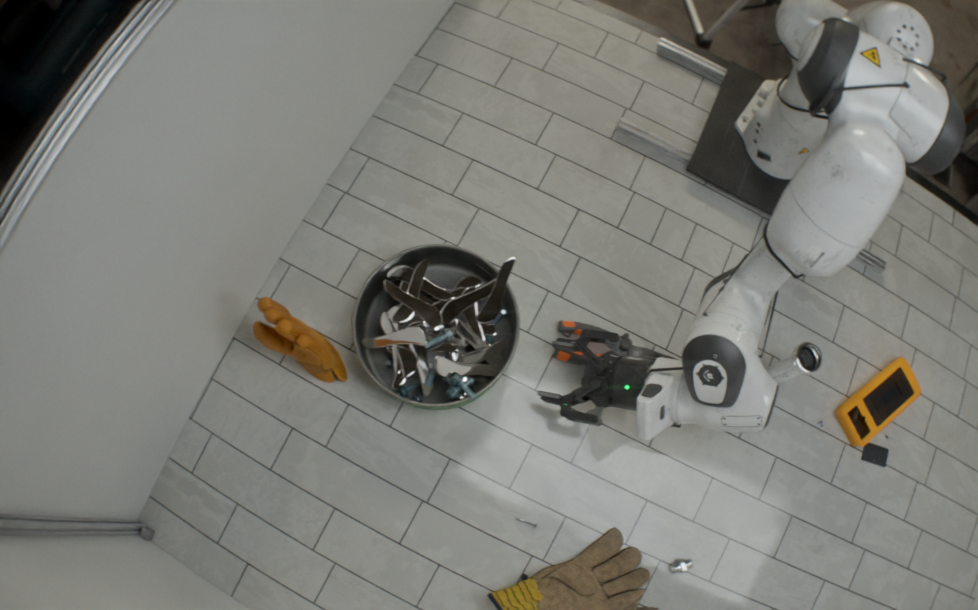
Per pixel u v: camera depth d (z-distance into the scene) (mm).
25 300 583
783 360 1043
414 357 1038
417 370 1113
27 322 598
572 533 1045
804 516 1049
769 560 1030
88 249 657
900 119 596
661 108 1255
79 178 592
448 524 1047
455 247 1078
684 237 1183
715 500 1059
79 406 753
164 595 824
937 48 2244
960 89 1948
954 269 1179
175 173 756
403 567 1027
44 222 567
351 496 1057
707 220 1193
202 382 1082
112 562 812
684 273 1165
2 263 528
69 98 521
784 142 1109
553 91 1260
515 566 1030
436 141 1227
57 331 656
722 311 852
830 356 1127
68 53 1856
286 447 1076
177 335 936
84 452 800
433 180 1205
